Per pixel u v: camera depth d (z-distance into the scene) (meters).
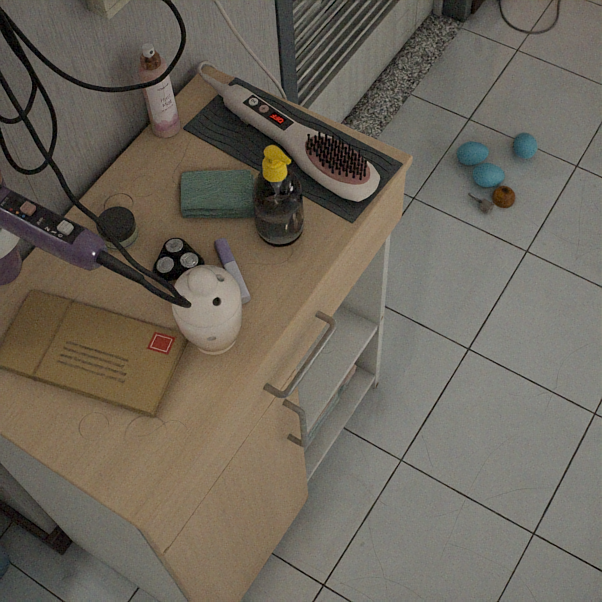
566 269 2.041
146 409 1.053
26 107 1.036
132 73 1.244
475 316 1.987
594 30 2.449
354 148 1.263
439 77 2.371
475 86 2.350
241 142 1.275
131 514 1.001
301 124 1.290
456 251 2.079
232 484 1.241
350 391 1.827
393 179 1.234
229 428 1.118
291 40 1.610
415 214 2.138
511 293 2.014
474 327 1.972
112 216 1.177
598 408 1.858
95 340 1.105
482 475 1.794
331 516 1.763
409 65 2.393
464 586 1.679
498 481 1.786
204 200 1.199
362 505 1.773
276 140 1.253
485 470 1.799
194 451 1.038
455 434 1.843
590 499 1.756
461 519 1.748
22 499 1.524
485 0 2.526
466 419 1.859
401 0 2.255
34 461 1.109
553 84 2.345
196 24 1.327
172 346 1.096
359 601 1.674
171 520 1.085
